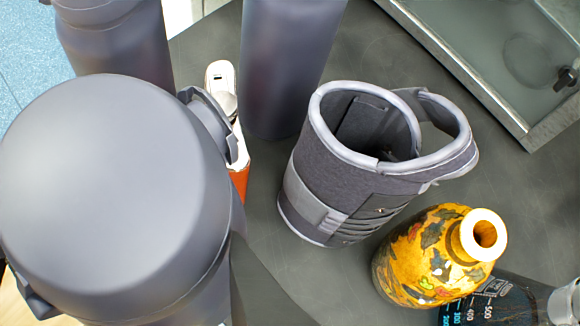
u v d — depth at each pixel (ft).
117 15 0.859
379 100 0.990
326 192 1.089
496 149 1.708
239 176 1.189
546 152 1.734
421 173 0.853
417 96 0.944
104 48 0.917
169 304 0.358
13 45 4.549
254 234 1.487
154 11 0.961
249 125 1.568
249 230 1.490
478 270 1.078
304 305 1.421
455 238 1.058
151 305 0.338
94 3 0.806
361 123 1.071
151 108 0.349
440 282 1.083
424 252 1.100
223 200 0.371
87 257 0.306
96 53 0.921
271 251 1.473
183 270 0.336
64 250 0.304
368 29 1.840
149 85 0.359
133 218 0.318
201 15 1.951
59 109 0.341
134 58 0.980
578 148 1.764
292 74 1.224
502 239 0.995
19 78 4.415
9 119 4.239
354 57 1.781
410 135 1.012
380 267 1.310
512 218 1.610
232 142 0.397
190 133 0.348
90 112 0.341
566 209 1.651
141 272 0.311
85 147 0.328
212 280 0.459
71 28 0.884
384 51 1.809
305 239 1.487
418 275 1.114
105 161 0.326
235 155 0.408
